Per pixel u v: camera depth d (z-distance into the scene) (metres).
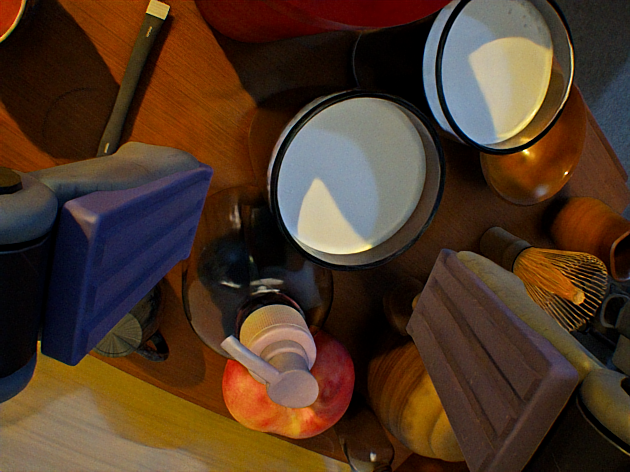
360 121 0.185
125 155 0.054
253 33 0.193
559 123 0.314
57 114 0.253
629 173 1.350
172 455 0.378
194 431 0.429
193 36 0.259
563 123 0.312
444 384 0.053
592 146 0.373
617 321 1.195
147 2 0.244
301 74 0.285
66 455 0.299
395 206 0.204
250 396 0.281
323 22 0.106
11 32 0.186
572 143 0.310
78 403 0.351
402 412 0.299
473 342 0.051
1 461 0.257
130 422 0.377
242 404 0.284
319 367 0.293
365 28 0.108
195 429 0.433
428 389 0.288
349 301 0.361
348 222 0.201
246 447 0.464
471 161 0.344
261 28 0.165
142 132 0.272
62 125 0.256
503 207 0.369
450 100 0.192
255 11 0.135
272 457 0.479
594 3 1.083
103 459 0.321
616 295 1.206
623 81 1.206
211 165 0.292
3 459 0.260
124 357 0.326
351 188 0.195
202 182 0.063
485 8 0.180
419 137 0.193
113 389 0.398
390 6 0.101
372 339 0.383
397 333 0.320
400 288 0.294
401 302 0.281
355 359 0.386
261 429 0.292
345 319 0.367
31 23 0.202
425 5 0.104
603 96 1.205
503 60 0.191
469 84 0.192
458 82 0.190
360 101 0.182
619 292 1.256
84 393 0.366
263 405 0.281
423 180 0.201
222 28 0.230
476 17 0.180
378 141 0.190
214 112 0.279
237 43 0.267
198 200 0.065
